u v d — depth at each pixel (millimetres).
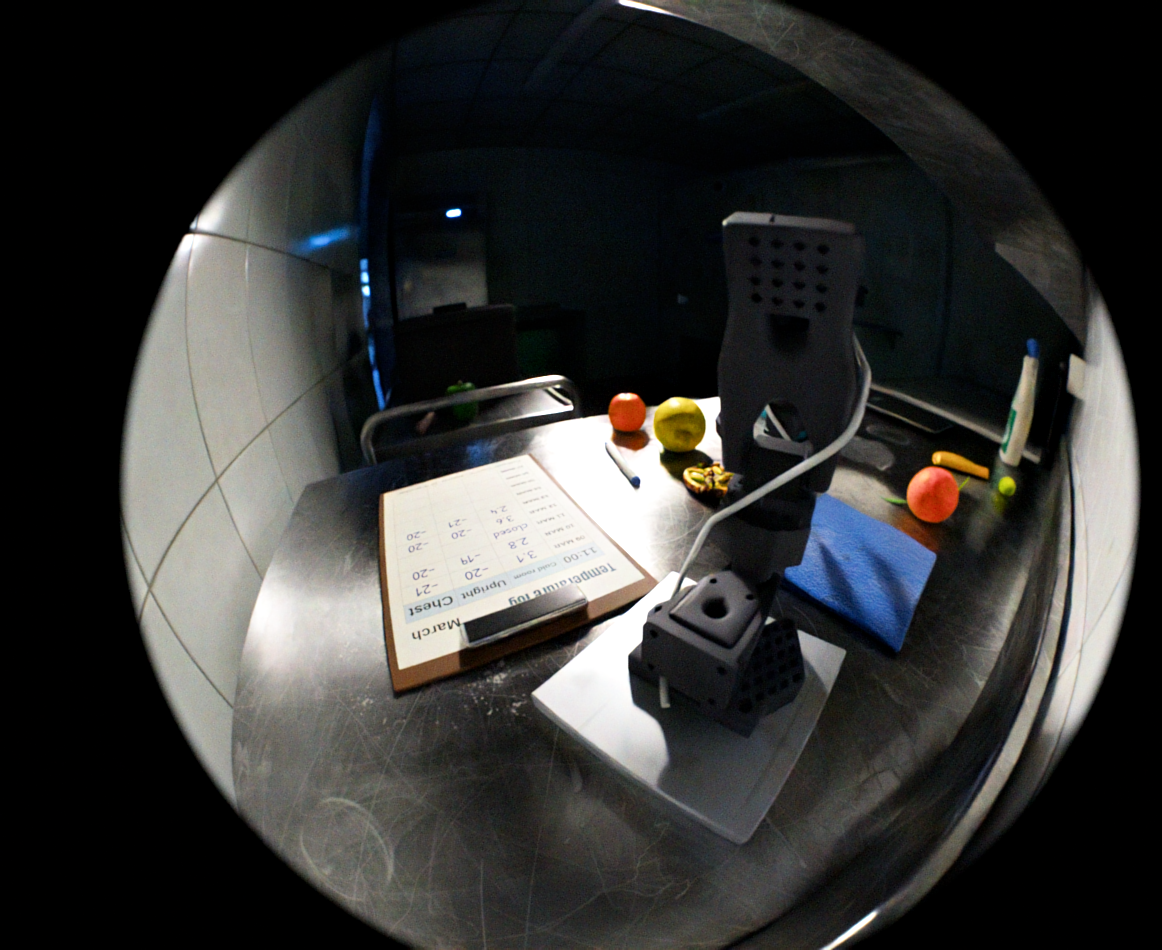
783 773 155
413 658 235
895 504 423
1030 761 59
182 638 127
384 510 410
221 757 104
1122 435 85
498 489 454
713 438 603
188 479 189
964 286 1375
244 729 136
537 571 327
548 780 172
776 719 186
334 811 119
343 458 819
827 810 142
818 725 194
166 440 149
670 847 136
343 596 286
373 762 160
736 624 166
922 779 139
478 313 963
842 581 298
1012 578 276
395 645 243
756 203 2401
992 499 426
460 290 2488
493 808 152
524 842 136
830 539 349
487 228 2951
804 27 91
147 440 113
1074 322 304
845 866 106
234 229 206
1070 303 295
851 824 129
